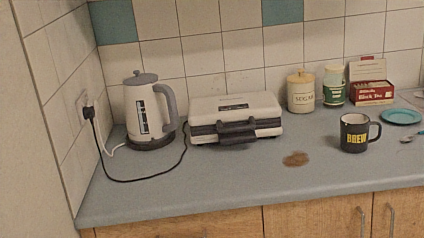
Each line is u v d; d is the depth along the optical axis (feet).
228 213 3.468
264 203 3.374
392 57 5.008
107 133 4.705
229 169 3.774
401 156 3.679
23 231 2.466
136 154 4.258
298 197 3.373
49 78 3.108
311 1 4.681
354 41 4.897
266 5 4.662
